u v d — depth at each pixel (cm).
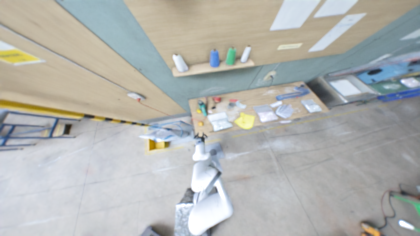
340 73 111.4
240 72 77.2
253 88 113.0
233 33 44.9
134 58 48.1
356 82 108.8
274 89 113.3
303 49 64.5
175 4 31.8
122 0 29.3
